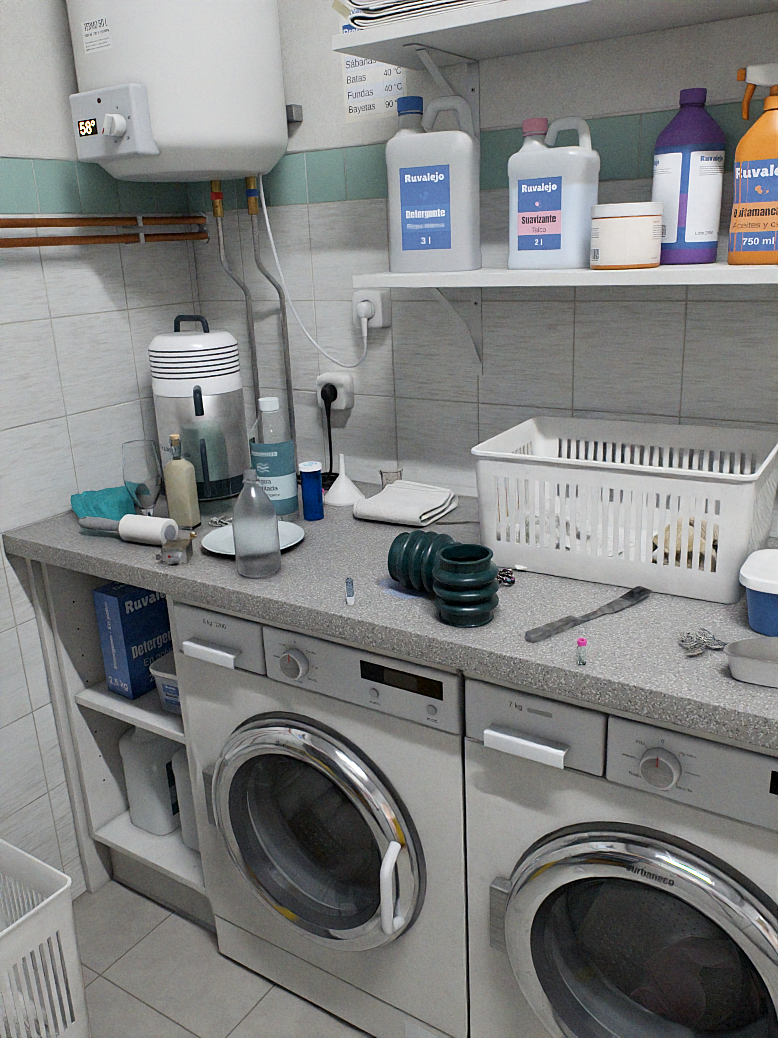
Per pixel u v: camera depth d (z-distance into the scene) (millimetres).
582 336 1617
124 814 2072
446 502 1747
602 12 1263
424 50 1435
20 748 1865
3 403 1724
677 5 1243
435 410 1838
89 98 1551
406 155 1504
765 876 1099
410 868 1410
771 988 1090
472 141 1479
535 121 1416
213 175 1700
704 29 1368
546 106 1535
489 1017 1449
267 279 1985
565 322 1627
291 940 1694
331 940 1548
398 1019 1585
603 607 1279
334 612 1313
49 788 1943
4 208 1671
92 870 2050
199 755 1688
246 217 1968
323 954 1650
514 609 1294
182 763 1875
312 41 1751
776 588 1131
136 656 1868
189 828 1925
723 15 1318
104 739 2001
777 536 1526
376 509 1692
